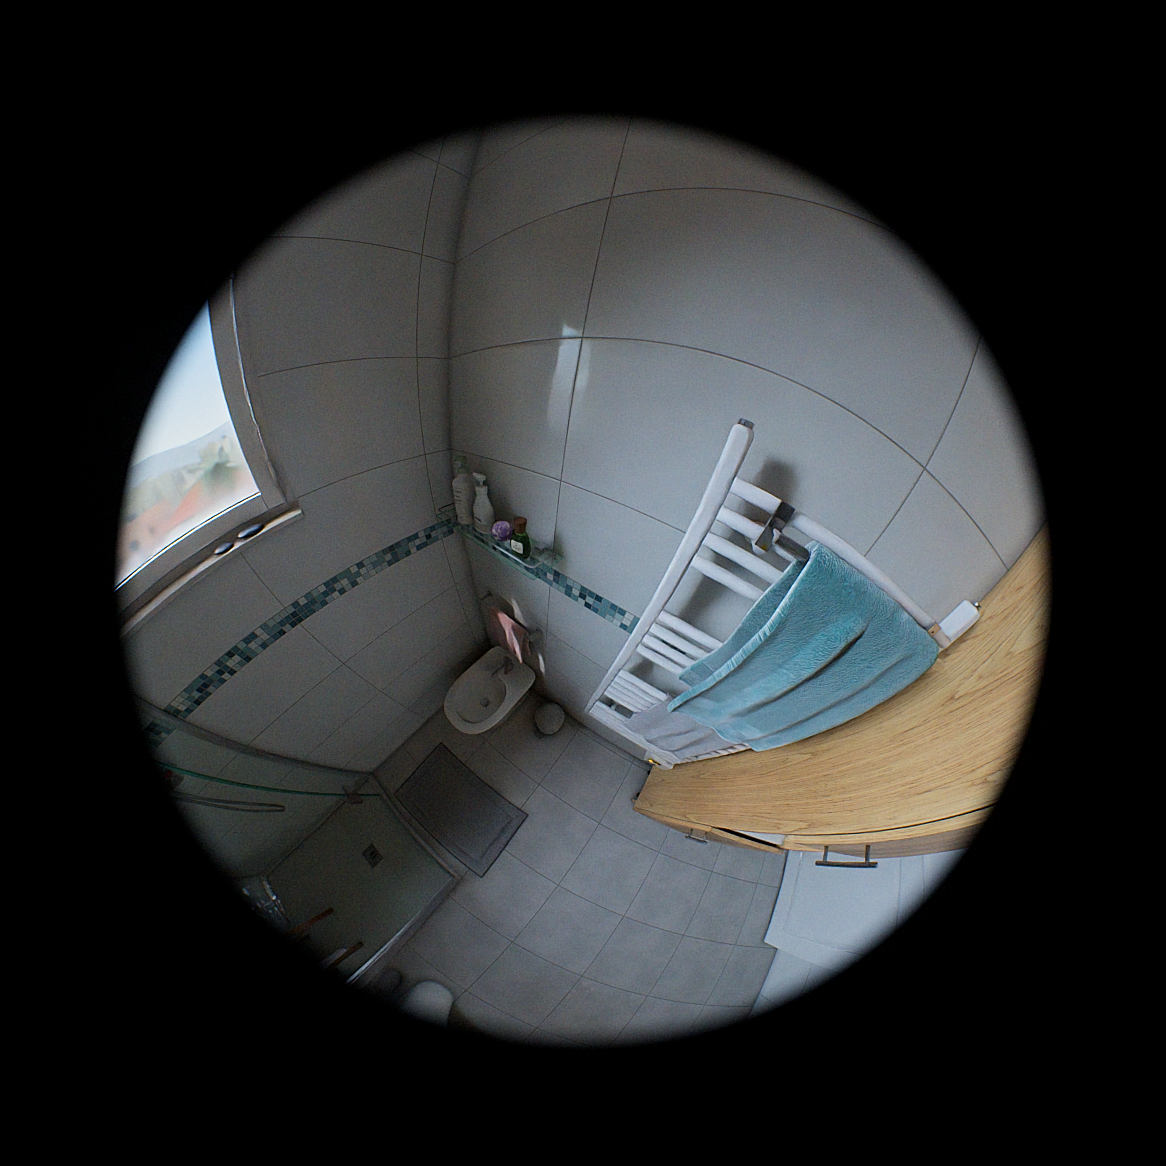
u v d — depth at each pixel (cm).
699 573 40.7
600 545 50.9
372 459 42.1
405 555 66.5
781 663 21.3
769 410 20.6
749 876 55.0
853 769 18.6
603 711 79.8
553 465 45.9
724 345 18.6
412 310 25.3
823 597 15.5
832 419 15.8
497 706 113.8
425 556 74.6
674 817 59.6
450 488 70.5
